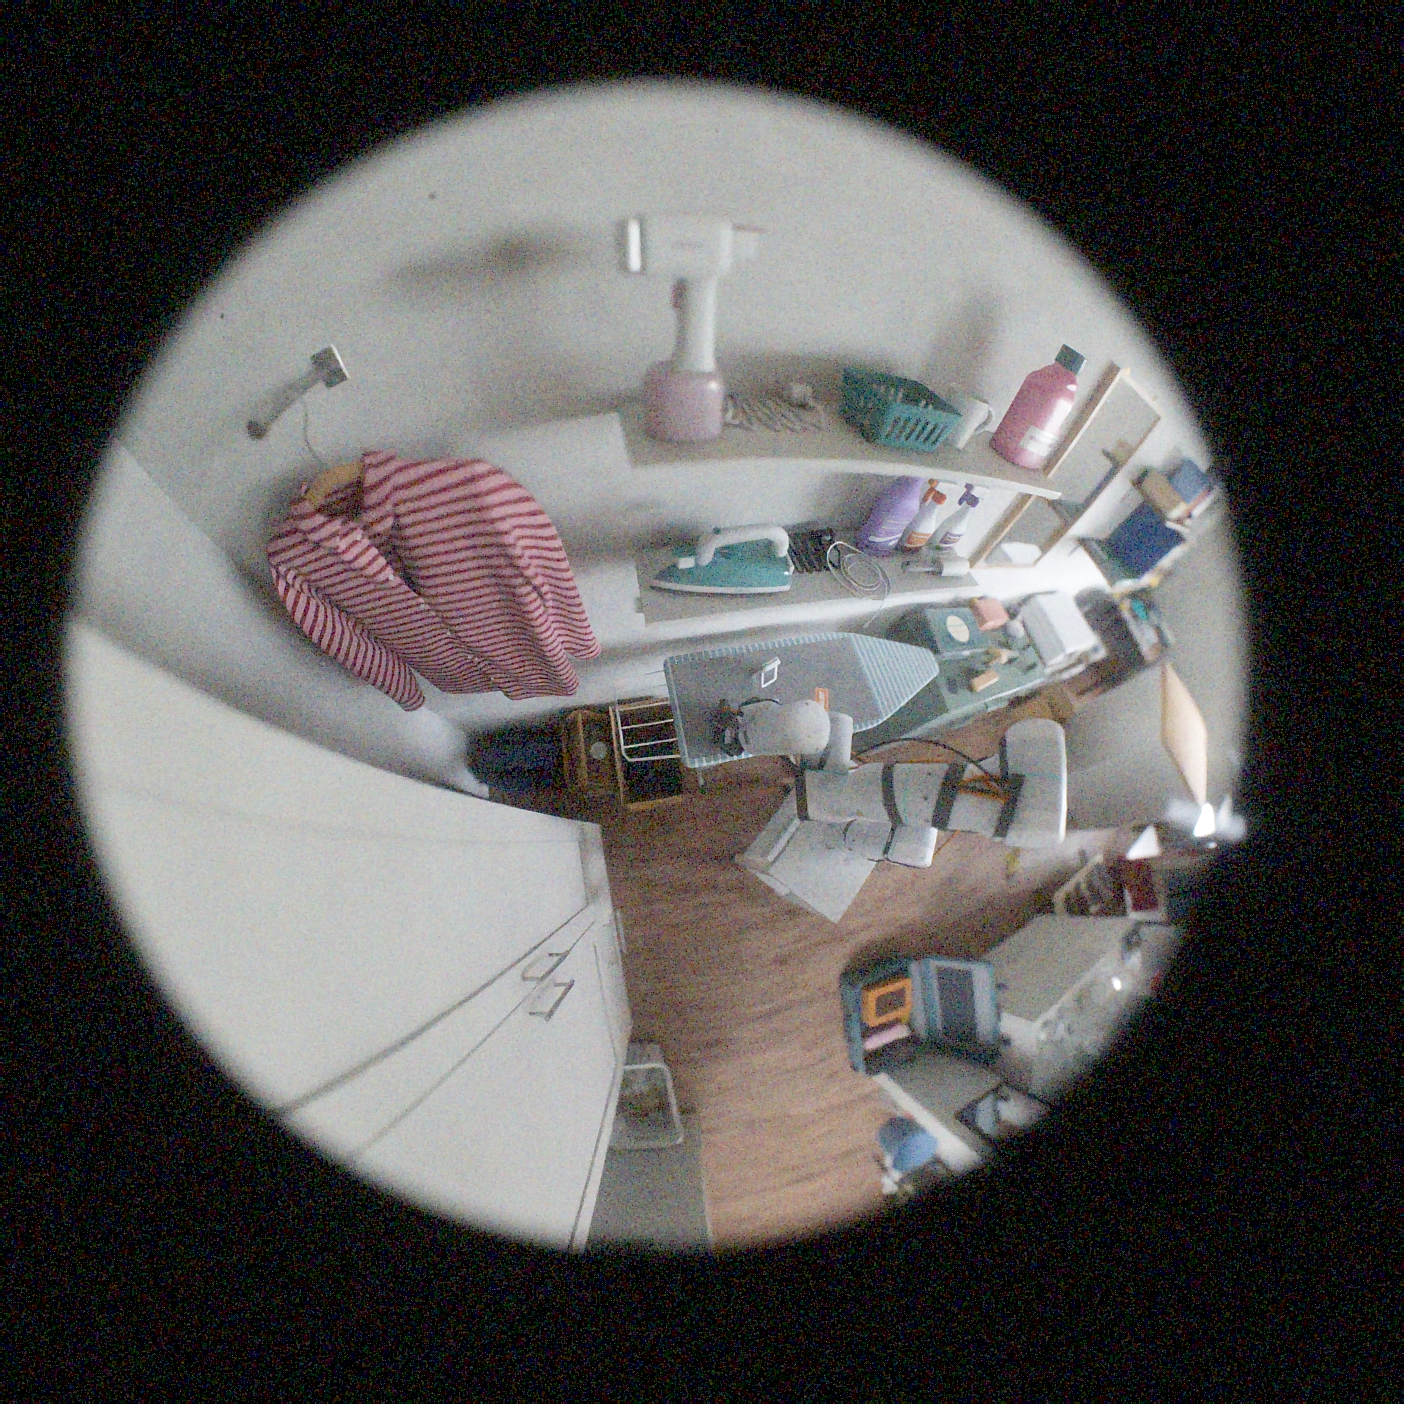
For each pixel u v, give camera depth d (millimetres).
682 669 1085
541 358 389
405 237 185
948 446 447
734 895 1498
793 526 782
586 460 564
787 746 605
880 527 686
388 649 733
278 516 454
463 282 264
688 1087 1034
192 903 84
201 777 118
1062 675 1570
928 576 740
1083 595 1399
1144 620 1286
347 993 172
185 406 193
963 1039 767
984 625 1159
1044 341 295
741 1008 1233
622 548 776
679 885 1531
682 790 1594
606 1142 444
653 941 1409
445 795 440
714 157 162
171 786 94
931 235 206
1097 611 1296
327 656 809
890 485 678
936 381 436
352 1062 133
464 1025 288
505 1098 279
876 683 1047
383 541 493
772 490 680
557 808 1665
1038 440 384
